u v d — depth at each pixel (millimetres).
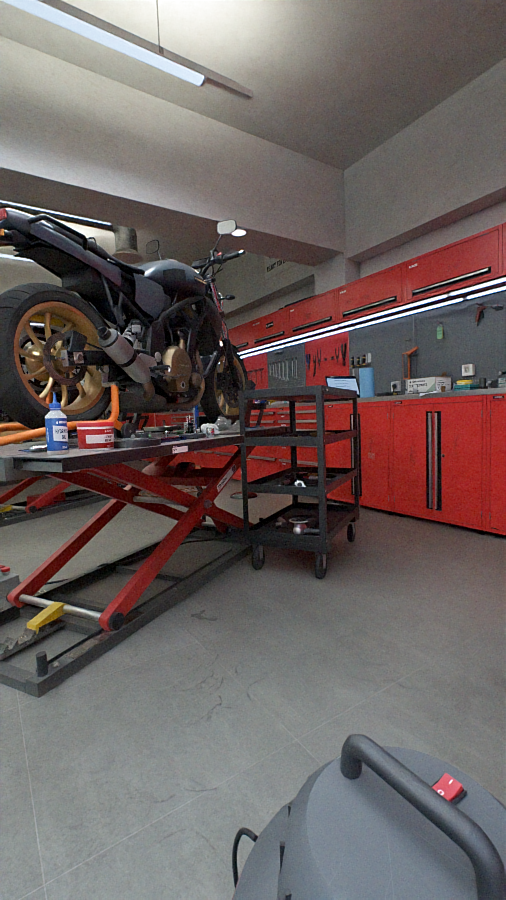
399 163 3428
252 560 2284
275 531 2369
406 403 3207
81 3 2263
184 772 1020
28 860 828
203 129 3141
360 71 2787
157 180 2968
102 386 1817
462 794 410
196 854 827
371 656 1472
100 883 782
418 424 3133
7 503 4606
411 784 374
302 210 3681
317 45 2577
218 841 851
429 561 2366
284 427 2943
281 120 3223
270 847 457
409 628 1650
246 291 5447
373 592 1990
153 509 2576
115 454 1239
